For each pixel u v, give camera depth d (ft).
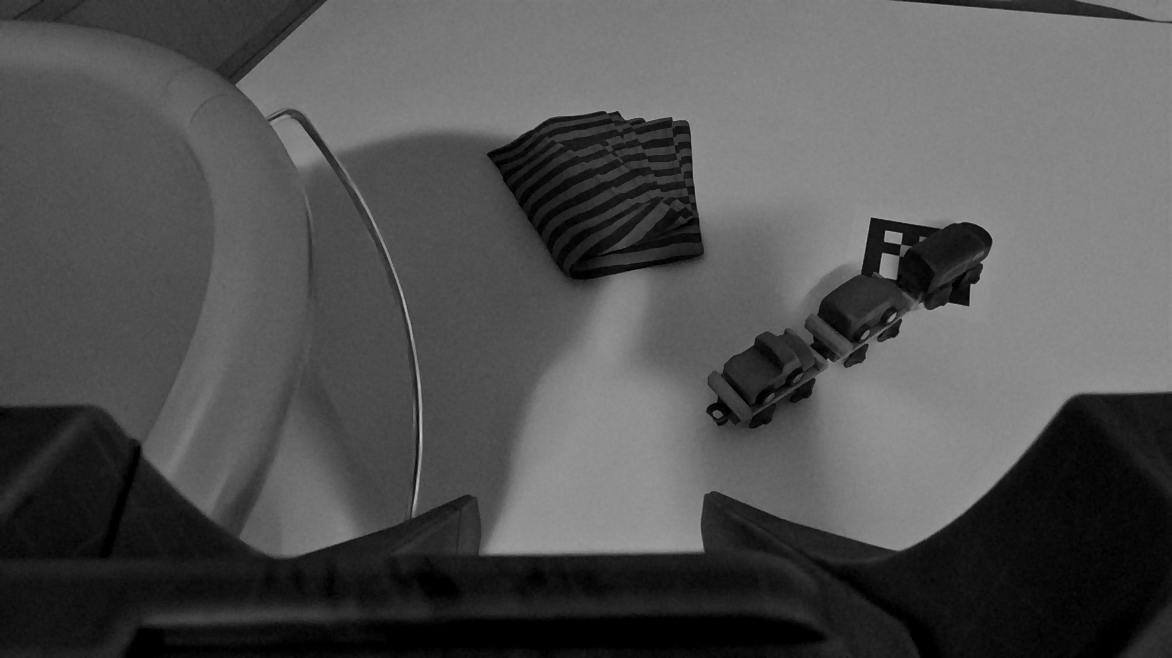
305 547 0.594
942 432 1.300
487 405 1.420
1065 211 1.617
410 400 1.443
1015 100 1.882
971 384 1.358
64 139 0.740
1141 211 1.598
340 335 1.567
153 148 0.684
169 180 0.717
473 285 1.628
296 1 3.270
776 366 1.255
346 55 2.315
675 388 1.408
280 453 0.548
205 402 0.380
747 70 2.071
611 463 1.317
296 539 0.576
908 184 1.716
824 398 1.365
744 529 0.371
